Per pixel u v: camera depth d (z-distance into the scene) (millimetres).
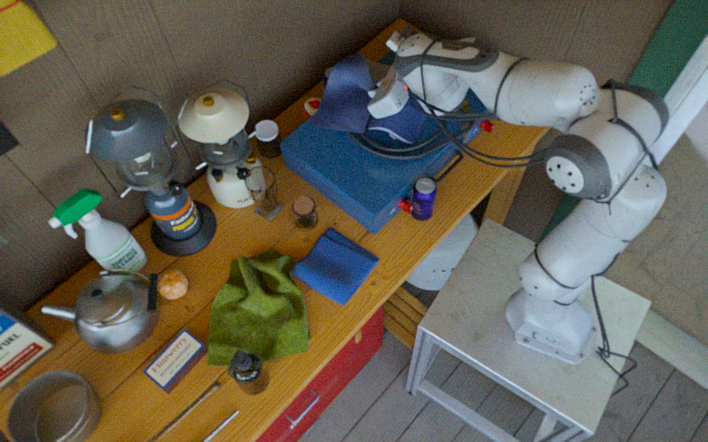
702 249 2305
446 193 1487
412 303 2171
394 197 1361
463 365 2085
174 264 1399
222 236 1436
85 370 1273
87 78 1124
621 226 963
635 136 883
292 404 1630
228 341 1288
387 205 1356
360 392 2044
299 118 1626
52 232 1290
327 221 1451
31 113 1081
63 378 1216
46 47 936
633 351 2103
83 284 1378
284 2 1413
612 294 1504
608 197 941
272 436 1668
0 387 1243
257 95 1543
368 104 1346
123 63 1165
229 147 1391
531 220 2094
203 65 1331
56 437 1204
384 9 1772
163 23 1181
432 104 1192
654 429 1970
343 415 2006
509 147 1557
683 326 2148
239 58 1407
